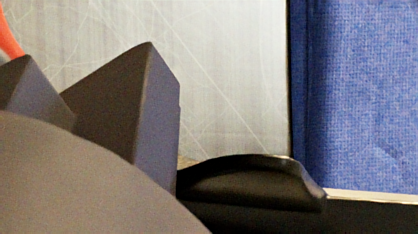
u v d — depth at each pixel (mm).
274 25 415
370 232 124
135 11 393
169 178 96
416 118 435
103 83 117
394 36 430
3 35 365
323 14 418
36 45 381
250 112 414
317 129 421
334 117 423
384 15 428
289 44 418
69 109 112
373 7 426
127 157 92
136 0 393
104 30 390
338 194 126
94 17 388
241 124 413
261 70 414
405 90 433
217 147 410
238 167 105
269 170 106
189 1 401
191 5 401
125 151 93
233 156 106
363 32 425
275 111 418
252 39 412
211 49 406
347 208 123
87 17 387
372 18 426
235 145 413
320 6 417
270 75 416
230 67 409
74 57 386
